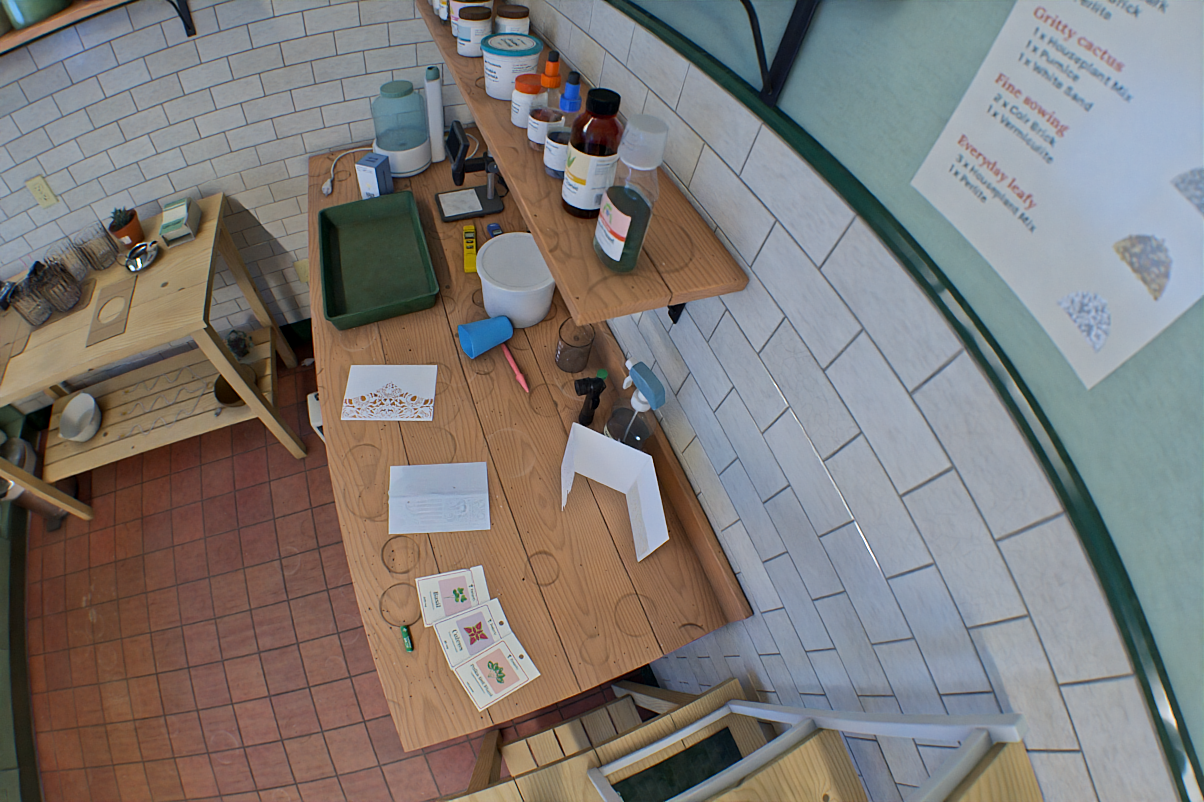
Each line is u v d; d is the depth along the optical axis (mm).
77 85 676
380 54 1090
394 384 902
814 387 489
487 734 1269
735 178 507
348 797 1110
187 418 1368
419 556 752
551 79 522
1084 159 182
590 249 519
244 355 1525
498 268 926
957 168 272
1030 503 274
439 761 1235
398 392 900
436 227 1149
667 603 774
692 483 816
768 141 440
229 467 1598
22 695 871
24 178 743
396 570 733
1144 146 143
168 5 677
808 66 360
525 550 793
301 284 1666
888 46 280
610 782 623
